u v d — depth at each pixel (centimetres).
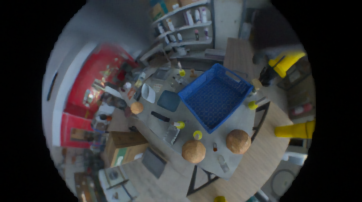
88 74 196.5
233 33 58.1
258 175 14.6
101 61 238.6
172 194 75.4
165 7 44.8
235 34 57.5
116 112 275.2
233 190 17.5
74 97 146.8
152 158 111.7
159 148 129.8
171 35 101.4
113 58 298.4
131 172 124.2
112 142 75.2
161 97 53.0
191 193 26.9
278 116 21.1
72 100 136.6
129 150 92.5
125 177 111.6
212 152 27.6
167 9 47.9
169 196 74.0
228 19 42.7
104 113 253.9
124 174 119.2
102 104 234.4
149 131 155.6
